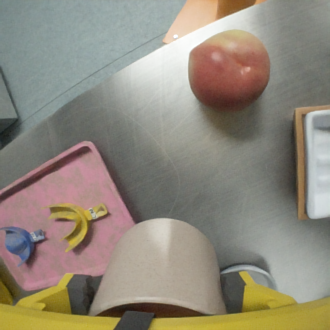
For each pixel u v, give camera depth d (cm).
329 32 21.4
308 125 20.2
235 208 28.3
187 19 101.7
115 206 30.9
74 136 30.0
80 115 29.2
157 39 107.6
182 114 26.9
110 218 31.5
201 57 18.8
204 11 99.3
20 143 31.9
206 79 19.1
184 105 26.7
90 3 108.3
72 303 10.6
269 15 22.5
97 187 30.8
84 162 30.3
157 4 103.3
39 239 33.8
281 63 23.6
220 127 26.5
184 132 27.4
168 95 26.7
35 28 116.5
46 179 32.0
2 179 34.1
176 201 29.5
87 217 31.1
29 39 118.7
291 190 26.5
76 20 111.8
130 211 31.0
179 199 29.4
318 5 20.9
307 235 27.4
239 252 29.6
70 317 7.1
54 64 119.6
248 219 28.3
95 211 30.6
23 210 34.2
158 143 28.2
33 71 122.8
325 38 21.7
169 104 26.9
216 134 26.8
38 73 122.5
